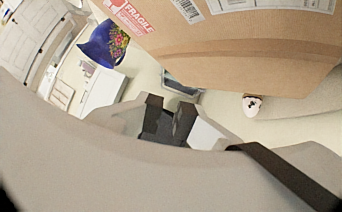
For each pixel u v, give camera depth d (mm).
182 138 59
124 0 100
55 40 1502
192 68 200
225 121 562
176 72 241
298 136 159
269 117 271
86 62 994
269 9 59
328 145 68
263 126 299
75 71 1192
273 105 271
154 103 55
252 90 188
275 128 246
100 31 196
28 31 720
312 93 145
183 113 55
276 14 59
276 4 52
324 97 108
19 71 738
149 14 114
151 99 58
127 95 1215
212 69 179
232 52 123
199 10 91
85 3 1240
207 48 134
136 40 174
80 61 1000
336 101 74
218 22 95
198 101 1285
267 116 281
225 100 659
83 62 961
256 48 100
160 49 176
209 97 971
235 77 173
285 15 55
